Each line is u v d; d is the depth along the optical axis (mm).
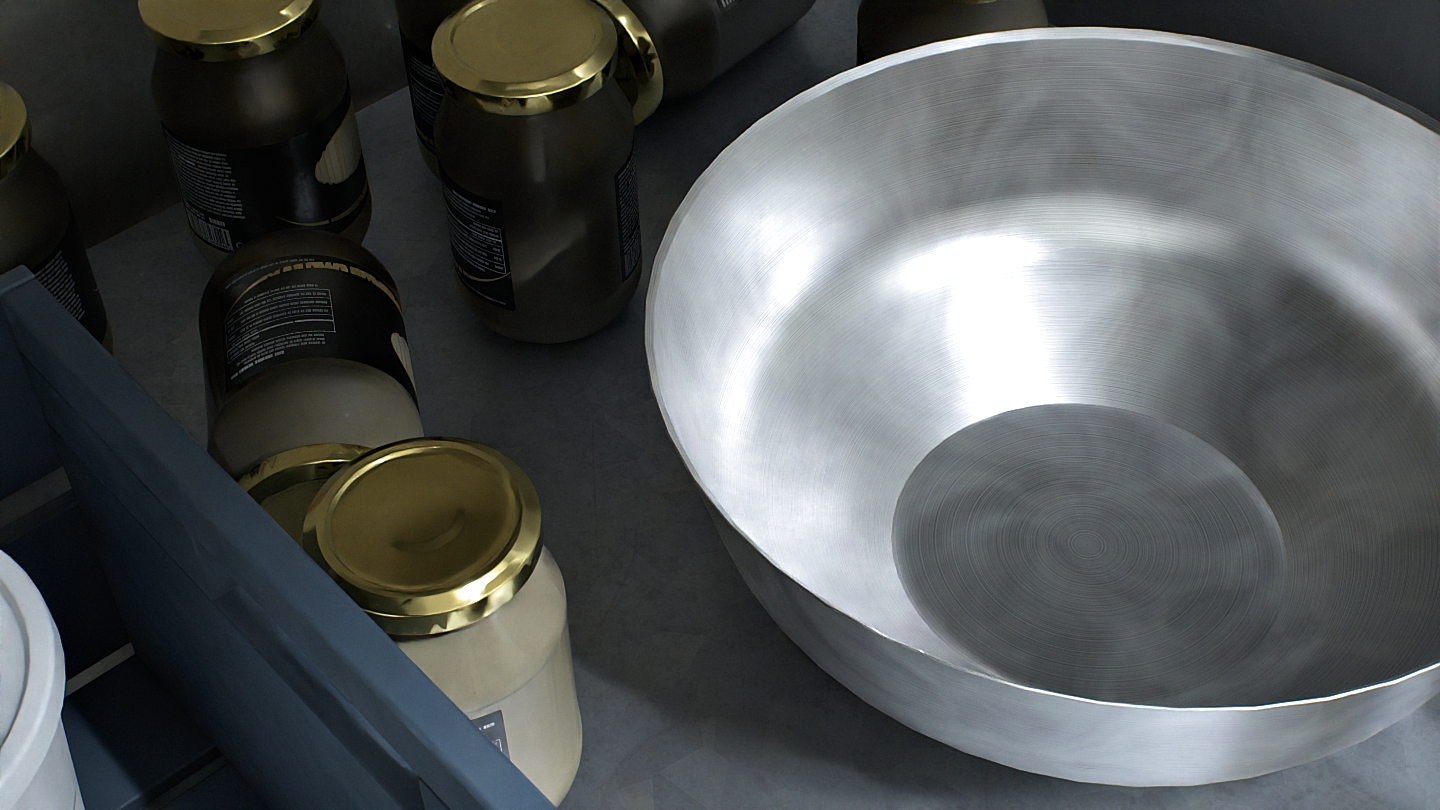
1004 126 733
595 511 714
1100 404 740
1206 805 623
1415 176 685
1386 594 650
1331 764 633
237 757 619
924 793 629
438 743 442
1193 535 696
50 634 488
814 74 891
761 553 549
